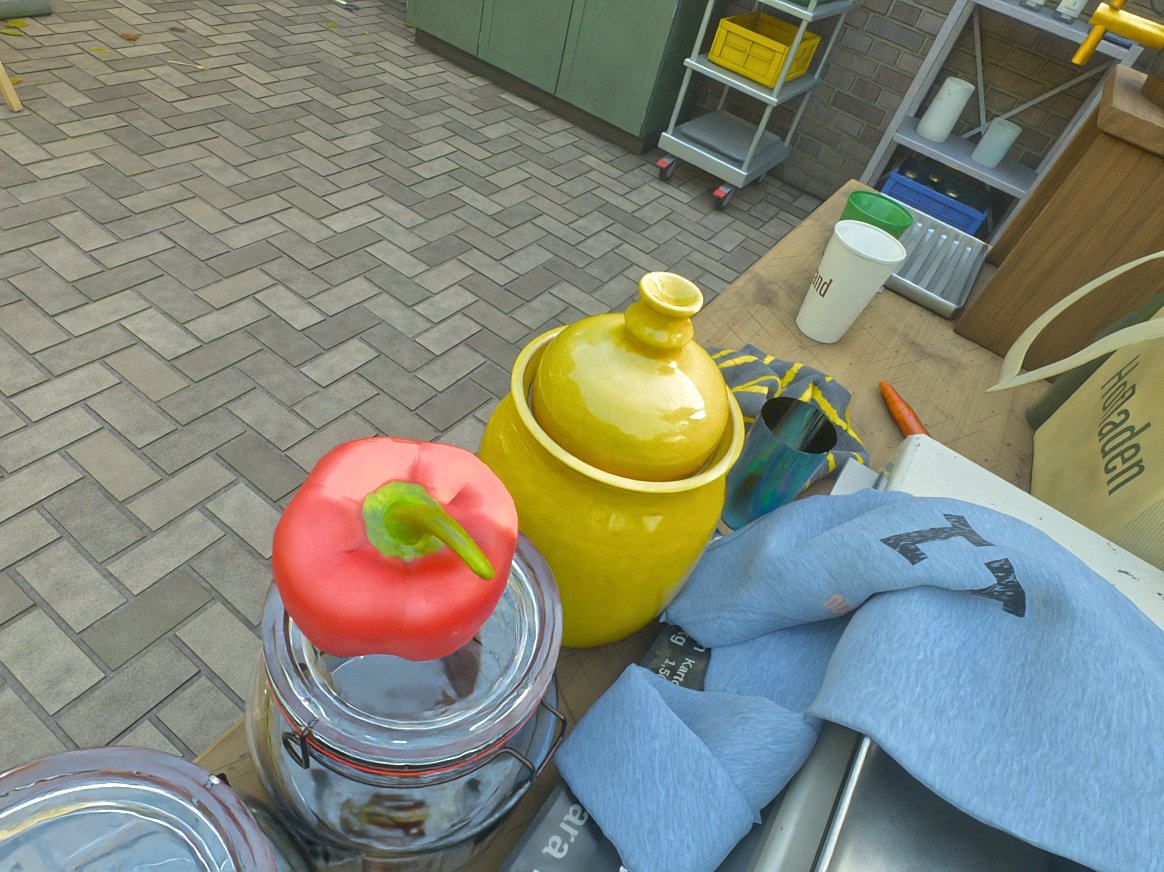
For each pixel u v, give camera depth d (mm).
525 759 269
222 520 1411
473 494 238
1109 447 557
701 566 453
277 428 1609
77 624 1204
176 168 2271
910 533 352
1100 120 674
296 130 2634
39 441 1441
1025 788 272
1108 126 671
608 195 2839
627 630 408
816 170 3266
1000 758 282
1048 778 272
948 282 952
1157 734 271
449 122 2996
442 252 2275
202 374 1671
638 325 321
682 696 371
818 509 432
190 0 3314
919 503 373
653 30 2803
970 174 2590
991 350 848
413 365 1864
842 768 328
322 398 1705
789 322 788
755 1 2935
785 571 377
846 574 356
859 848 290
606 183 2915
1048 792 268
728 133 3071
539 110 3320
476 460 248
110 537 1330
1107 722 277
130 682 1158
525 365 365
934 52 2458
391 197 2449
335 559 209
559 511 344
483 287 2189
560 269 2364
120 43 2822
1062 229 743
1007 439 724
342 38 3401
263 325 1840
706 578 440
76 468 1420
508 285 2233
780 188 3321
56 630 1189
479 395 1838
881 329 825
